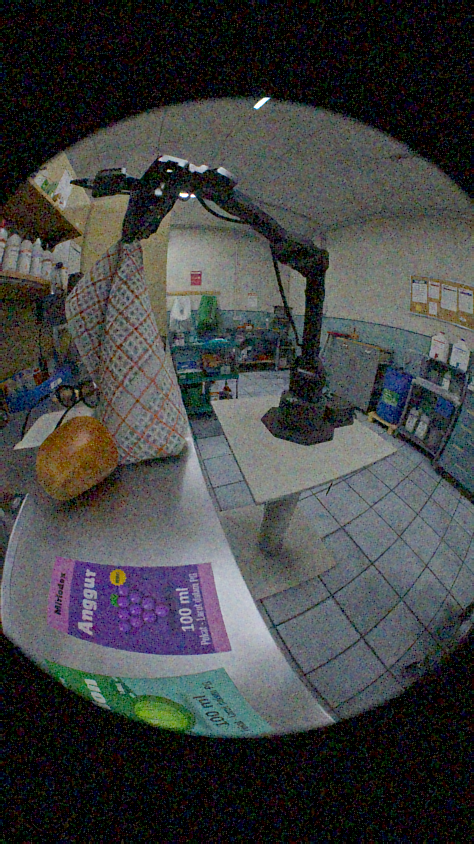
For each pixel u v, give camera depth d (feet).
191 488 0.518
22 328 1.333
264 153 1.972
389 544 2.460
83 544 0.302
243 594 0.270
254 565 2.475
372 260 5.640
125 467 0.567
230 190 0.547
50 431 0.701
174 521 0.416
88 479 0.392
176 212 6.033
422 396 5.435
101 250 2.749
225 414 1.896
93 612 0.166
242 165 2.739
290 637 1.390
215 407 2.032
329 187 3.274
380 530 2.791
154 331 0.565
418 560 1.918
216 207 5.981
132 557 0.312
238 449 1.410
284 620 1.651
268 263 10.681
